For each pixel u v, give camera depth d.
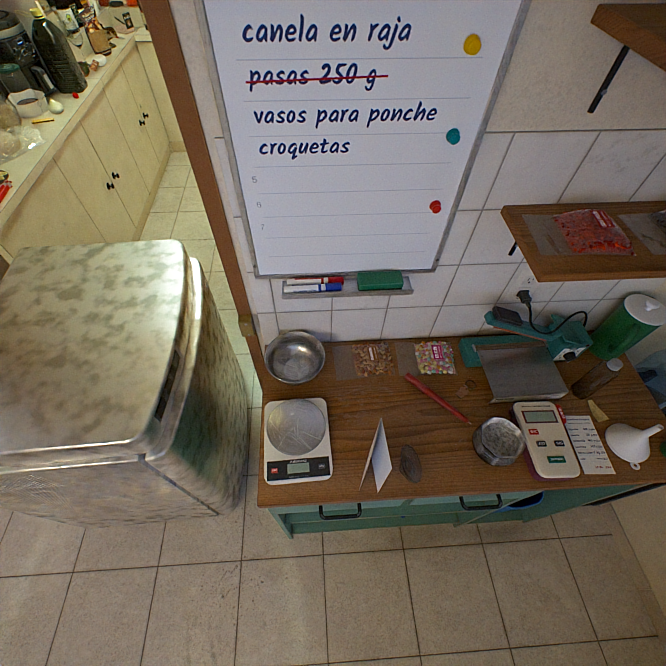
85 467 0.889
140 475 0.986
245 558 1.523
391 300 0.934
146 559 1.517
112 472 0.941
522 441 0.830
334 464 0.870
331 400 0.967
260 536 1.570
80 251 1.188
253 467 1.739
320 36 0.470
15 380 0.911
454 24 0.469
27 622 1.393
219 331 1.421
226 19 0.451
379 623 1.403
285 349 1.028
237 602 1.436
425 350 1.037
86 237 2.008
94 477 0.961
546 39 0.498
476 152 0.609
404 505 1.280
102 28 2.452
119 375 0.922
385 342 1.078
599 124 0.598
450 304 0.963
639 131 0.608
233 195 0.660
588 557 1.538
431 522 1.528
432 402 0.967
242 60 0.486
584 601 1.449
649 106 0.579
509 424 0.857
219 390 1.309
